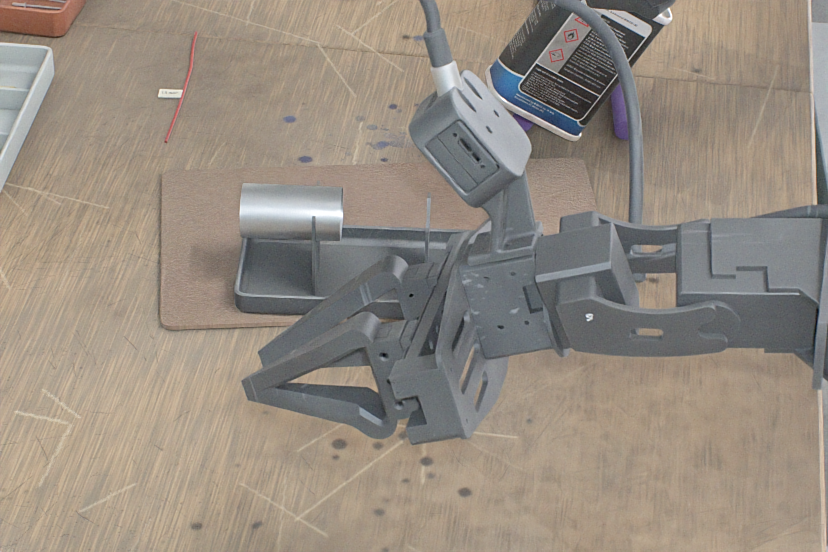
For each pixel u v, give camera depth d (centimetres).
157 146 146.0
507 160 88.0
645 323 88.6
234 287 130.0
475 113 88.2
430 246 135.7
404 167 143.9
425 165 144.1
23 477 118.7
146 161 144.4
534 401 125.0
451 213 139.6
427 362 87.0
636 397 125.5
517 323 91.4
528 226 90.7
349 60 155.8
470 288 91.1
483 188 88.1
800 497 118.8
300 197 128.9
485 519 116.8
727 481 119.8
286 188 129.4
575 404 124.9
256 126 148.3
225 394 124.9
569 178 143.3
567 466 120.5
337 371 126.8
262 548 114.6
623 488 119.1
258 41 158.0
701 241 90.0
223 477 119.0
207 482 118.7
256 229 129.2
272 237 130.0
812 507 118.2
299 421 123.1
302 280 132.6
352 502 117.6
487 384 92.1
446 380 86.3
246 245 133.8
